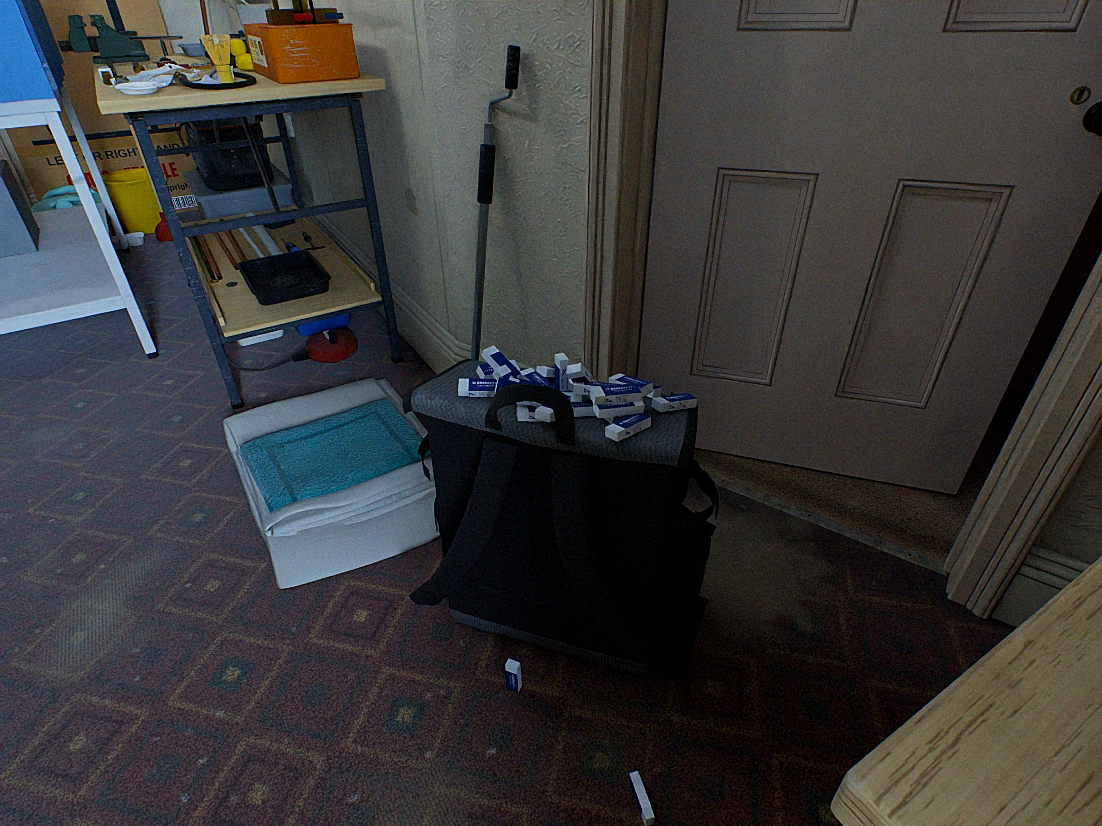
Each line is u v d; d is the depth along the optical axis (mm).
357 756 986
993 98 1044
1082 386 930
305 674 1105
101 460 1619
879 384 1384
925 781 174
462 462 927
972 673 201
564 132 1252
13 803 936
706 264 1354
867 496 1467
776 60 1111
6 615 1219
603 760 976
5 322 1806
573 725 1023
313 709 1051
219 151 2540
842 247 1244
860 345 1346
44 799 940
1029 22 984
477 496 875
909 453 1436
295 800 934
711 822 902
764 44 1104
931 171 1127
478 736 1010
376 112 1752
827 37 1071
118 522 1429
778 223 1269
